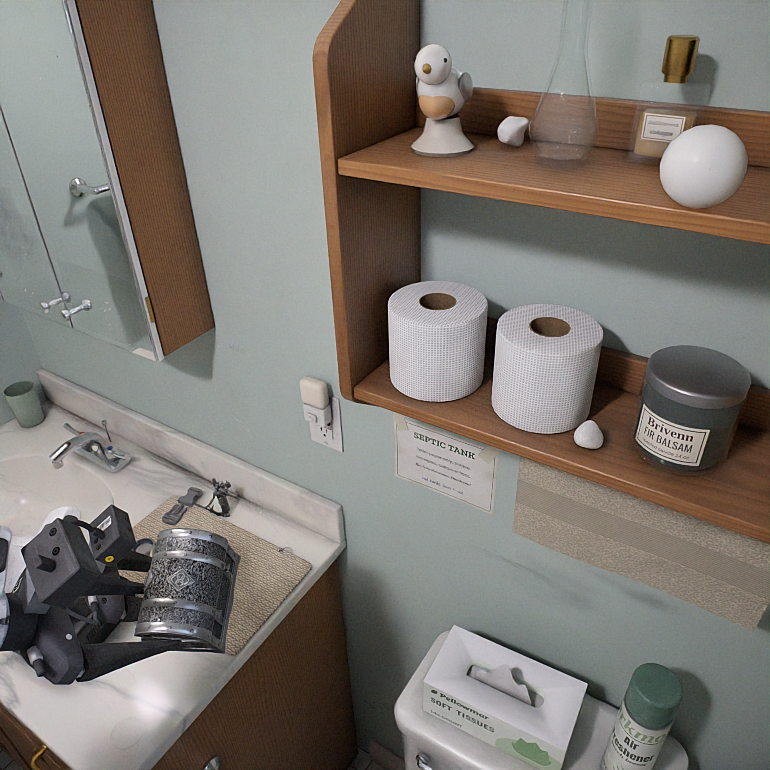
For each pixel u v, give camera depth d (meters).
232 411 1.244
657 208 0.480
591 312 0.732
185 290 1.054
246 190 0.935
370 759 1.686
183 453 1.392
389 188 0.714
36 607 0.582
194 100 0.904
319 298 0.962
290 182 0.882
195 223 1.032
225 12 0.802
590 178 0.542
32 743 1.132
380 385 0.769
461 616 1.163
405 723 1.011
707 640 0.875
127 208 0.918
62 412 1.616
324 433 1.106
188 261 1.042
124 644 0.646
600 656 1.011
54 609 0.611
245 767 1.183
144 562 0.947
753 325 0.642
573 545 0.813
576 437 0.651
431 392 0.728
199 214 1.016
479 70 0.667
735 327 0.652
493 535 1.009
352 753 1.661
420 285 0.763
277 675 1.190
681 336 0.688
